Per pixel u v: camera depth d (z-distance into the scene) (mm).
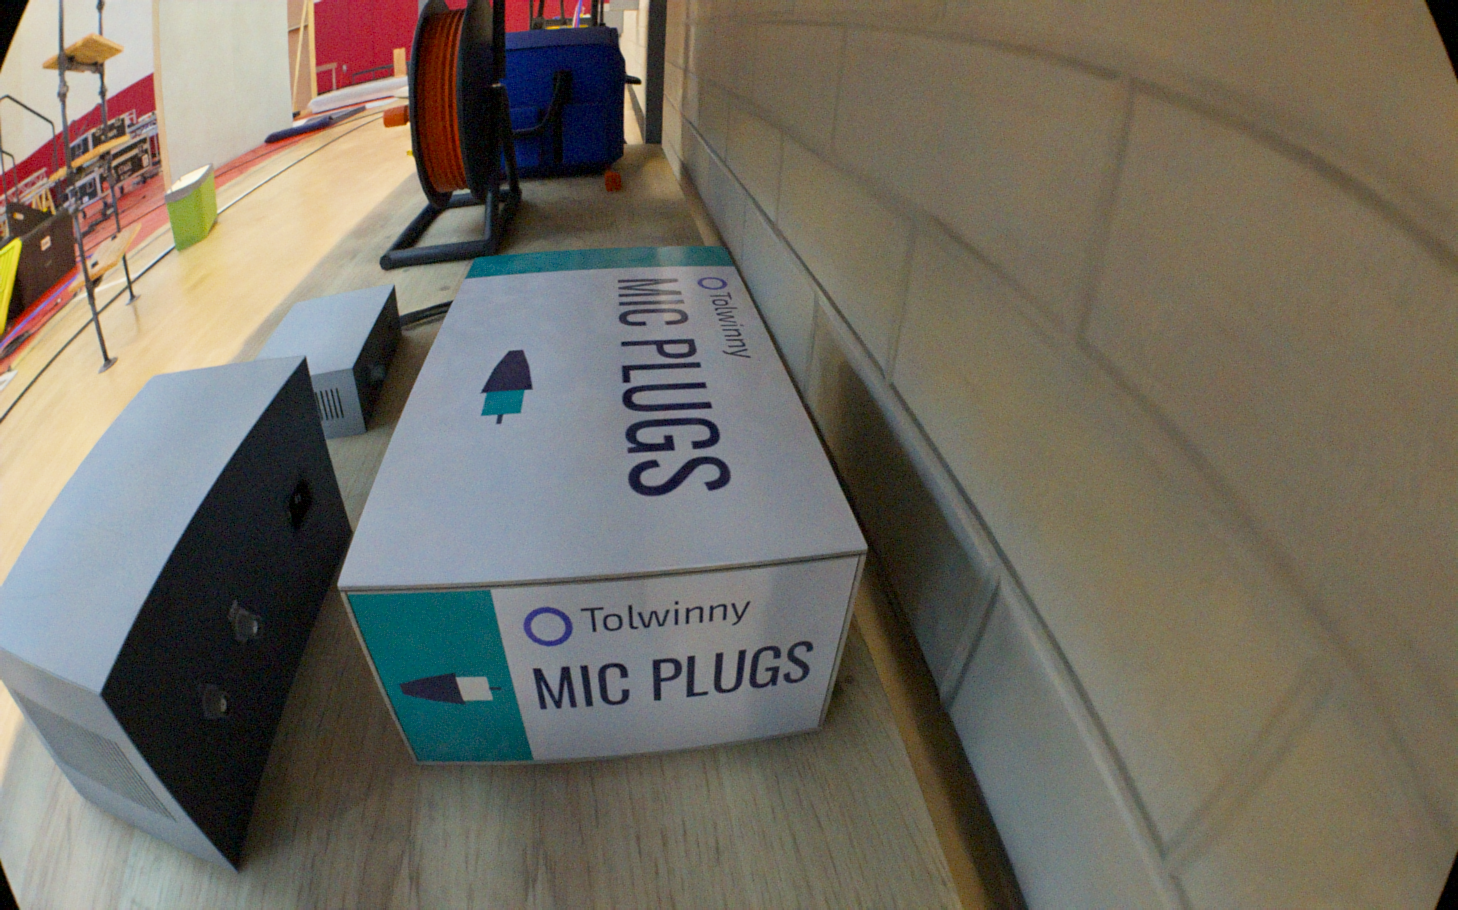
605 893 208
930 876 218
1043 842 229
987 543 287
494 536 206
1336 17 69
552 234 791
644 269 407
